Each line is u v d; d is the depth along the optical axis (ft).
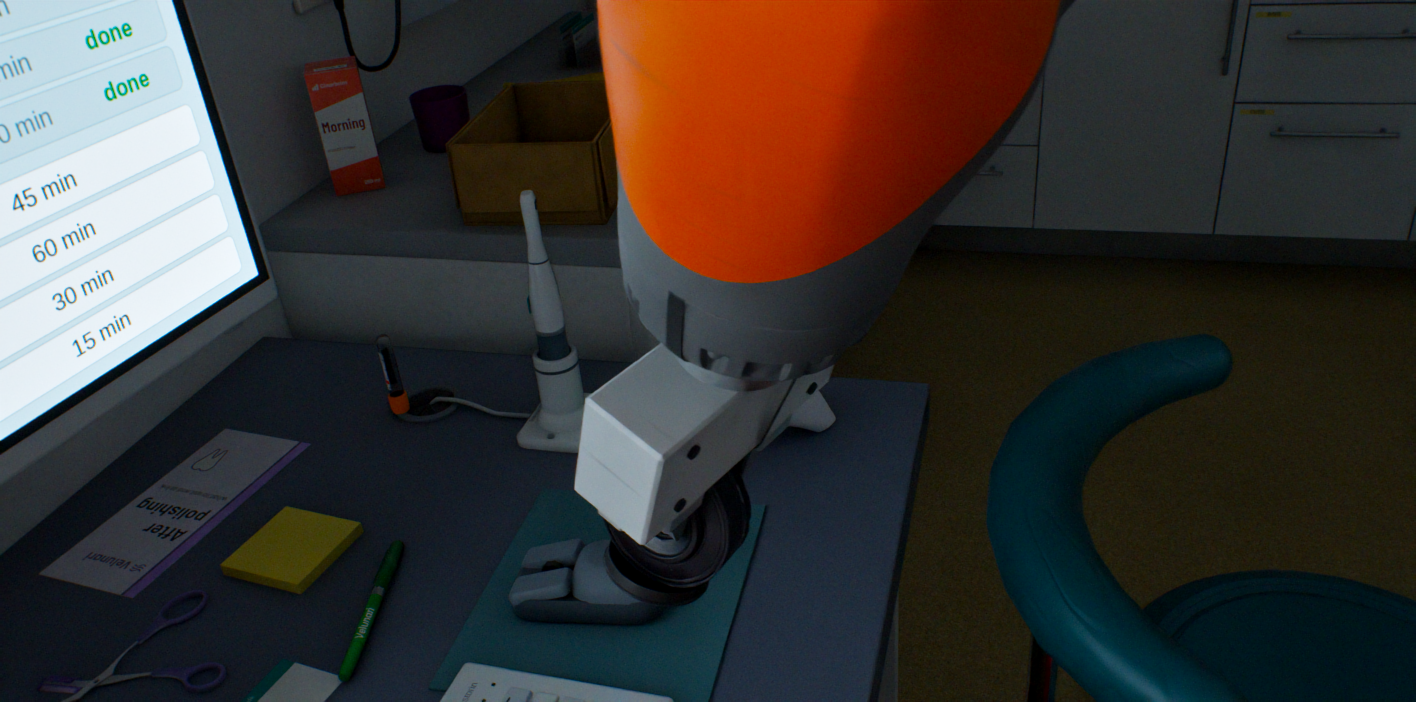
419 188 4.071
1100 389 3.089
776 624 2.534
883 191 1.010
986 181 9.176
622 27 0.984
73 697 2.481
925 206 1.075
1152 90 8.489
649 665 2.443
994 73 0.956
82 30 1.859
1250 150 8.531
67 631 2.690
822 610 2.561
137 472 3.261
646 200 1.120
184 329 2.135
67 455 3.169
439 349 3.770
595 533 2.850
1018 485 2.729
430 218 3.815
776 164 0.974
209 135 2.134
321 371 3.699
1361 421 7.191
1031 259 9.534
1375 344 7.968
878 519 2.827
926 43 0.880
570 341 3.792
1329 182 8.505
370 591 2.734
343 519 2.938
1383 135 8.129
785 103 0.920
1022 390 7.801
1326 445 7.002
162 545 2.949
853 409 3.267
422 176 4.177
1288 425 7.213
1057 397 3.040
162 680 2.525
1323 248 8.990
